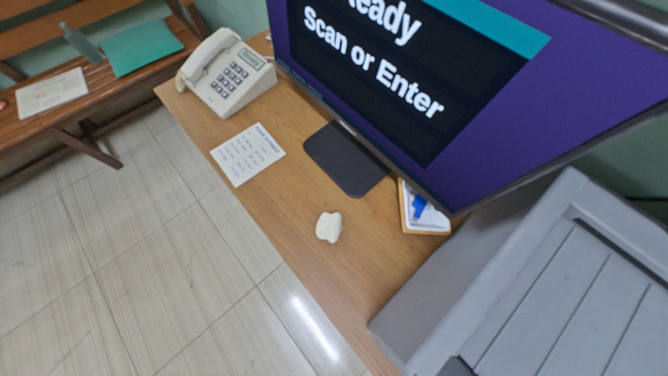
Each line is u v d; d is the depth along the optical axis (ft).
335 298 1.464
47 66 3.935
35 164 4.122
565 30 0.530
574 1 0.498
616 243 0.922
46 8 3.498
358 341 1.370
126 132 4.991
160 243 4.020
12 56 3.605
